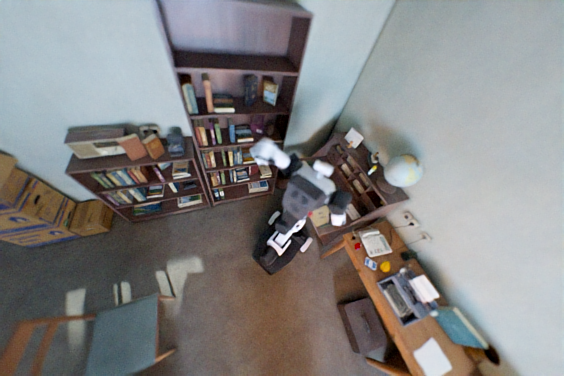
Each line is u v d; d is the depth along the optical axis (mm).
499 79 952
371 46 1587
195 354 1492
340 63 1621
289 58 1347
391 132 1579
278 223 1266
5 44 927
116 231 1956
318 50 1466
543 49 815
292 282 1944
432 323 1279
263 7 915
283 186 2605
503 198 1016
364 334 1643
